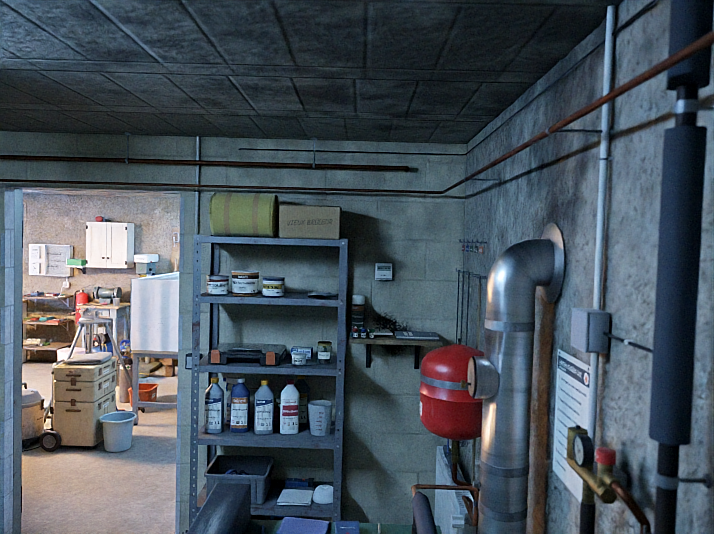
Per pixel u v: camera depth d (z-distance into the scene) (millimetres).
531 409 1749
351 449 3054
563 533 1470
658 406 846
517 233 1987
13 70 1845
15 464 3169
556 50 1508
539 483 1663
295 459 3058
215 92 2051
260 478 2744
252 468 2992
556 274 1523
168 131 2857
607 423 1232
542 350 1664
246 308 3023
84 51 1629
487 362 1581
